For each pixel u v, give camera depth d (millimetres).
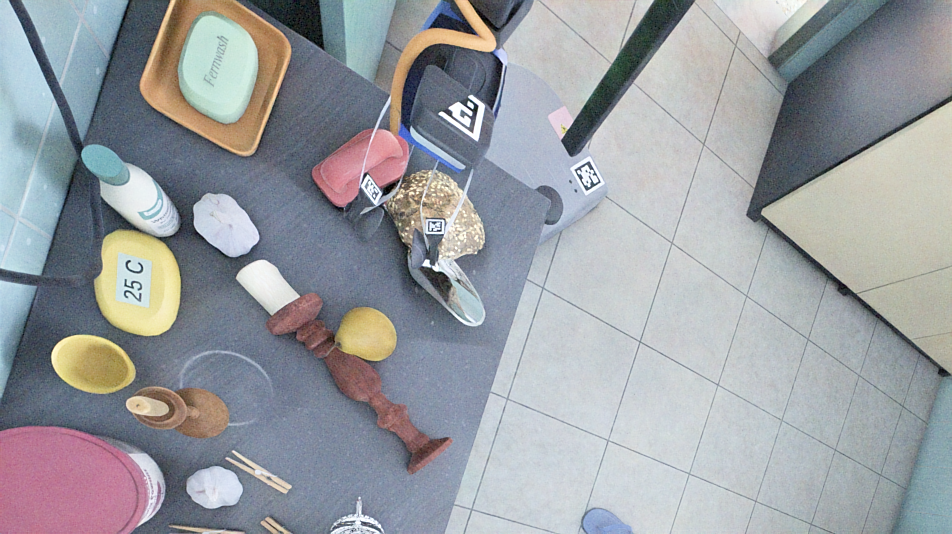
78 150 453
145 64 546
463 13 357
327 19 702
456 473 772
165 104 555
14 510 486
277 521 670
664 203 1430
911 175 1212
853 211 1385
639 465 1527
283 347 644
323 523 696
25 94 448
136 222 532
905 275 1581
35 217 503
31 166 479
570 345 1362
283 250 628
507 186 743
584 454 1433
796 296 1723
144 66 546
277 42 589
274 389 646
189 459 616
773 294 1674
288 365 649
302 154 623
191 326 598
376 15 894
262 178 608
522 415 1329
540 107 1086
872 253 1529
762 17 1492
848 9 1318
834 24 1364
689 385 1569
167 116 553
